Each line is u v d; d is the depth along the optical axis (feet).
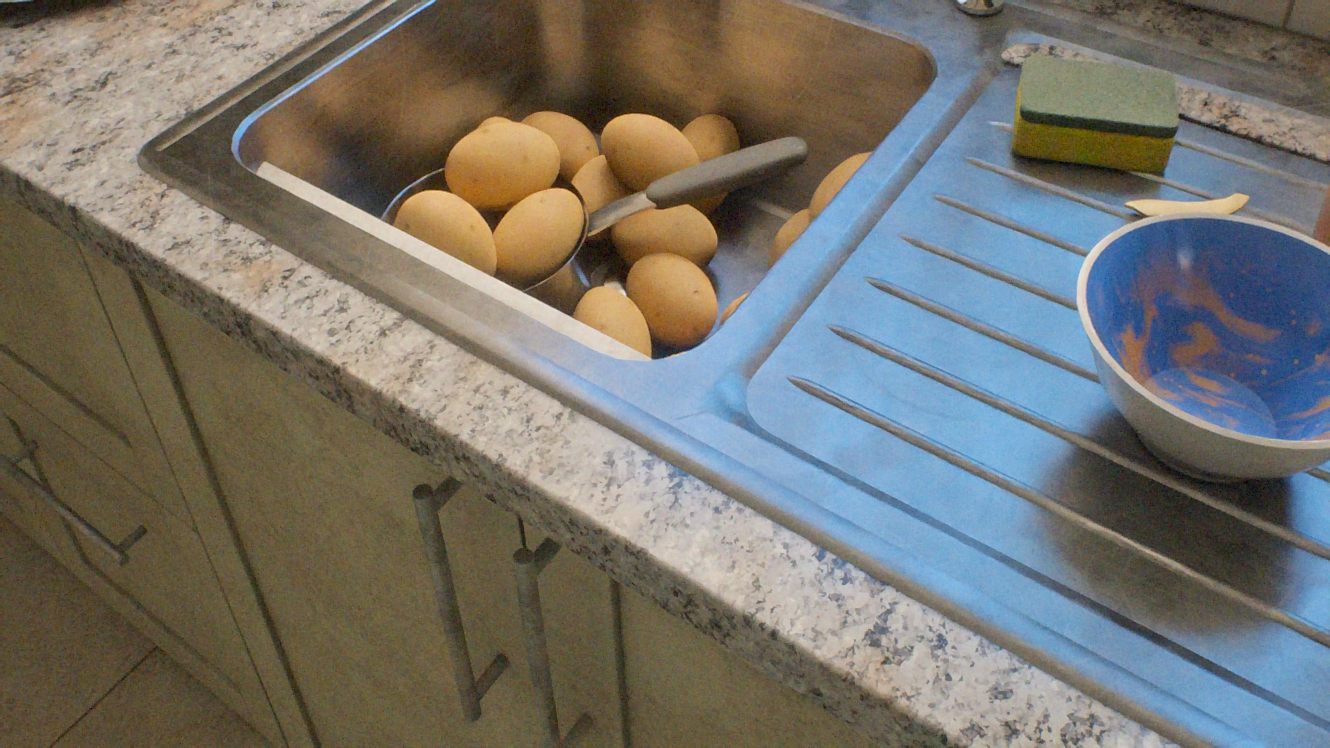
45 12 3.036
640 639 2.225
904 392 1.981
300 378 2.179
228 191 2.428
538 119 3.303
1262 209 2.270
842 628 1.648
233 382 2.805
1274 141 2.423
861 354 2.050
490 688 2.776
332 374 2.084
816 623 1.655
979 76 2.632
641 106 3.382
